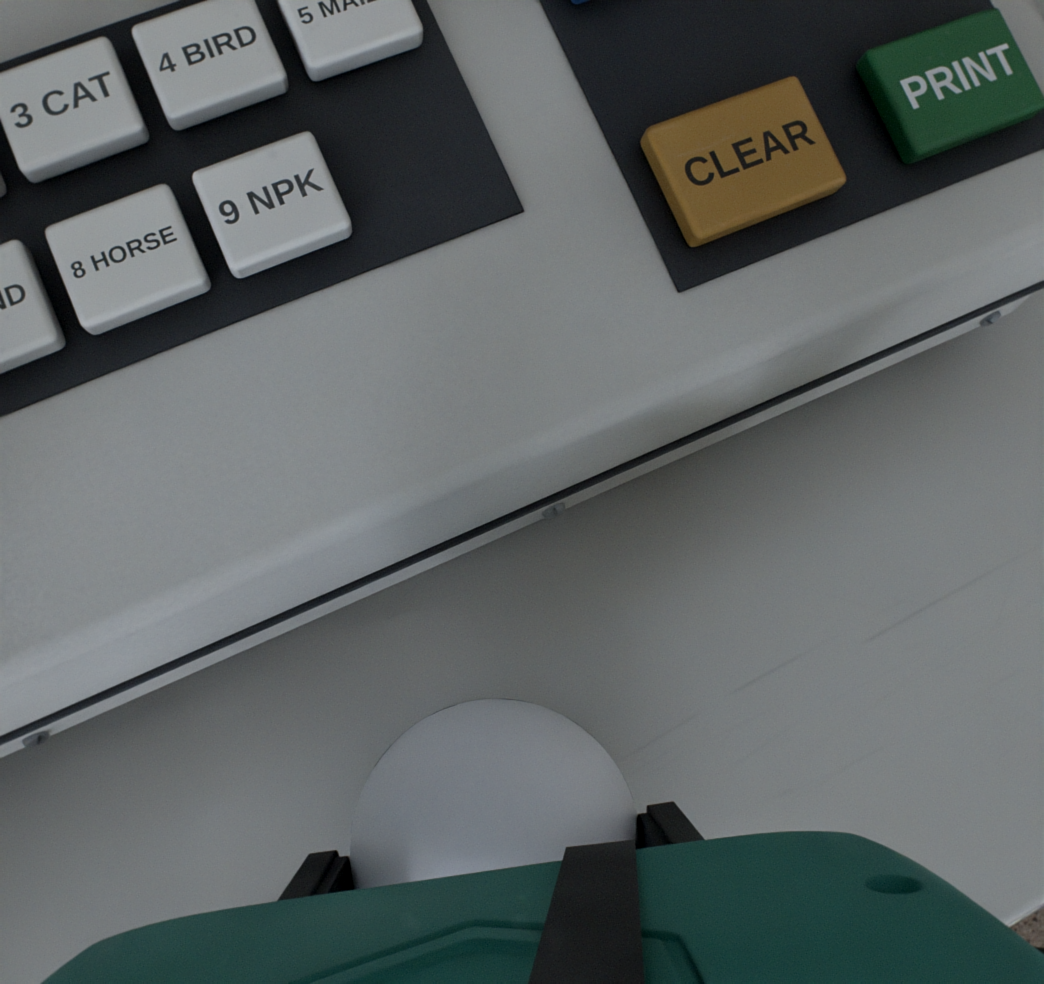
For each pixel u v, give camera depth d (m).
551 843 0.154
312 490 0.172
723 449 0.250
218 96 0.170
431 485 0.175
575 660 0.232
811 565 0.242
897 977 0.073
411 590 0.236
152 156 0.174
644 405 0.183
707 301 0.185
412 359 0.177
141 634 0.171
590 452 0.193
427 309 0.178
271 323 0.174
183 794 0.219
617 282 0.183
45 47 0.174
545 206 0.183
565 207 0.184
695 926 0.087
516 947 0.089
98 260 0.164
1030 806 0.226
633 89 0.188
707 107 0.182
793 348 0.190
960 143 0.193
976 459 0.253
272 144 0.170
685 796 0.224
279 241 0.168
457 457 0.176
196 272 0.166
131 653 0.179
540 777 0.161
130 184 0.173
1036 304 0.268
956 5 0.200
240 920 0.106
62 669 0.169
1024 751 0.230
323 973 0.088
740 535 0.244
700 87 0.190
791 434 0.252
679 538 0.243
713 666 0.233
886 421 0.255
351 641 0.232
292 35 0.176
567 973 0.070
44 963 0.207
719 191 0.180
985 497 0.250
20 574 0.164
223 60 0.171
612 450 0.199
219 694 0.226
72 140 0.166
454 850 0.153
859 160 0.192
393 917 0.100
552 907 0.089
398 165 0.180
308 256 0.176
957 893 0.091
